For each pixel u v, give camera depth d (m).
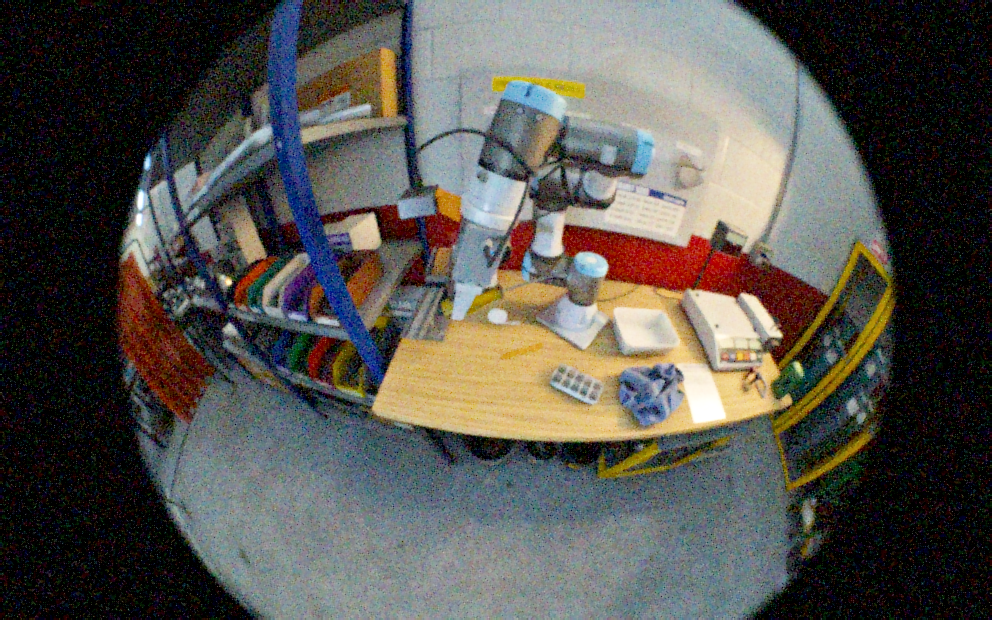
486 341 0.668
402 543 0.789
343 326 0.474
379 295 0.603
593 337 0.669
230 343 0.935
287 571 0.380
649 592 0.503
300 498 0.812
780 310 0.832
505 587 0.654
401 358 0.614
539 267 0.595
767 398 0.468
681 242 0.717
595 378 0.584
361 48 0.319
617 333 0.660
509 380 0.580
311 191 0.280
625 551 0.748
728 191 0.541
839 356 0.479
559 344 0.665
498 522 0.936
